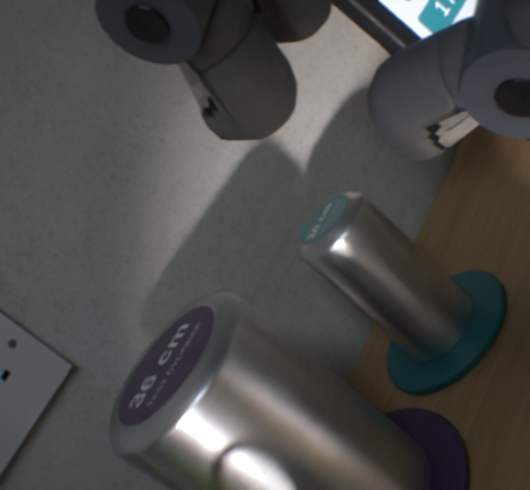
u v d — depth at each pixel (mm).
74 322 559
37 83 577
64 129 582
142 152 613
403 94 124
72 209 574
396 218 742
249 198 658
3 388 515
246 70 115
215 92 117
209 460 413
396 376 585
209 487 423
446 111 120
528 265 563
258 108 119
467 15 524
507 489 438
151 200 610
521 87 110
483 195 678
